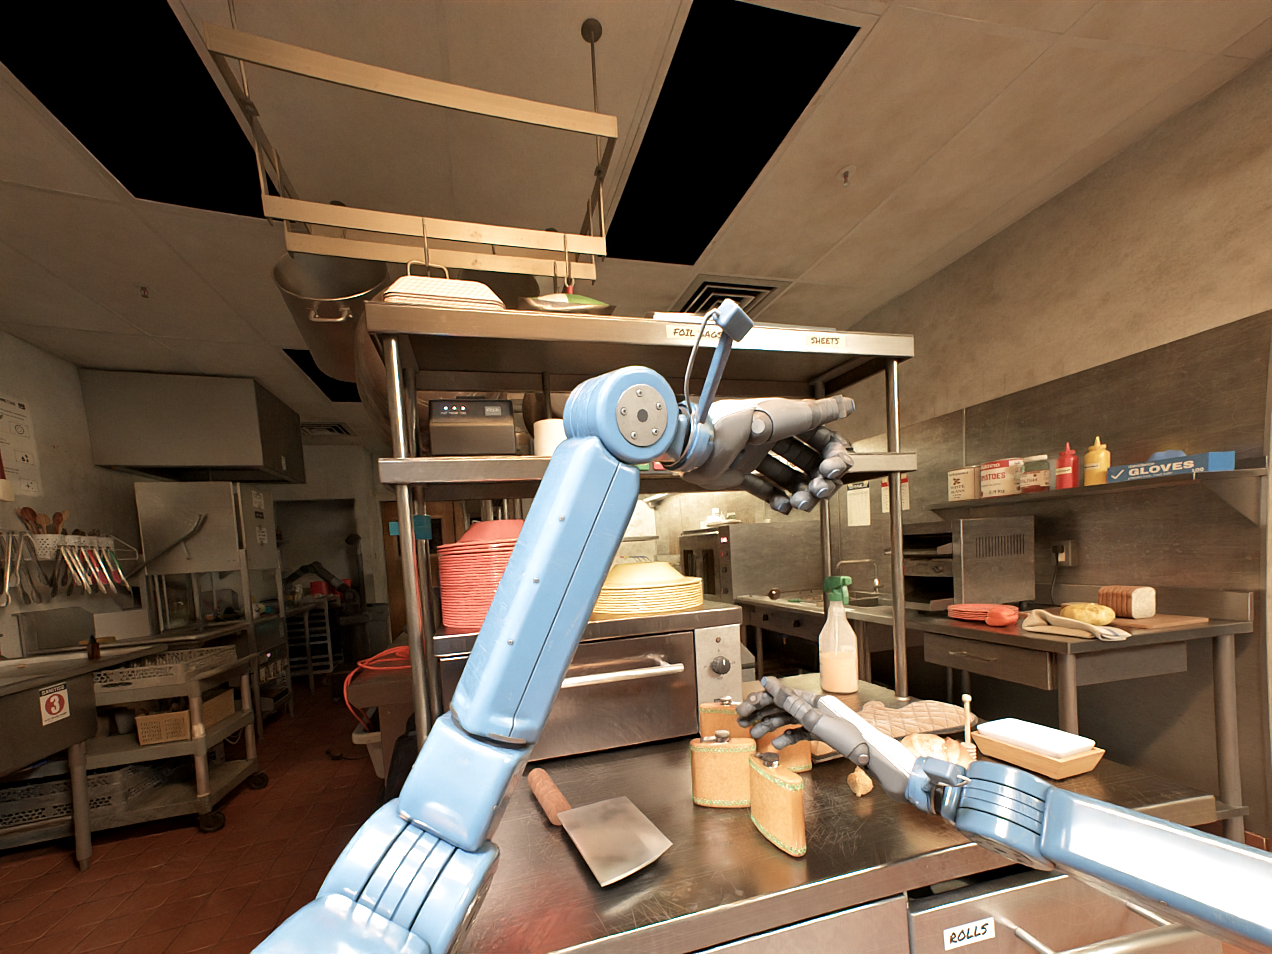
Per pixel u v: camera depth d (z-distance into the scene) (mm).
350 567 6618
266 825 2511
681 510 6498
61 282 2506
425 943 341
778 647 4569
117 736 2631
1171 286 1958
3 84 1572
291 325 2946
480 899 405
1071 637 1655
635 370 389
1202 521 1902
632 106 1643
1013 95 1761
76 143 1748
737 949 533
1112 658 1729
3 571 2761
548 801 713
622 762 898
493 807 390
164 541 3511
